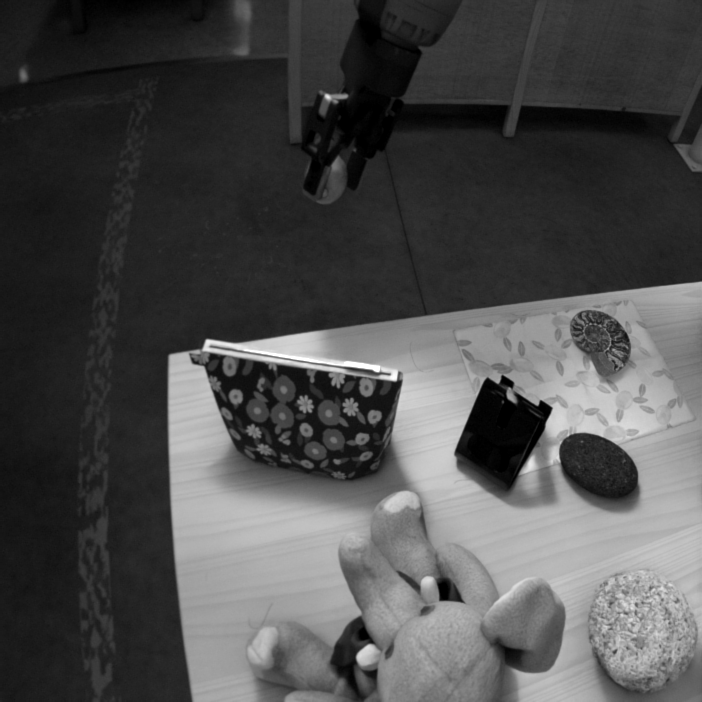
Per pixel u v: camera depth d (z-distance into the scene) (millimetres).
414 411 655
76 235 1391
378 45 499
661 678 517
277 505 534
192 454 523
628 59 2369
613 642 513
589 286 2060
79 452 1097
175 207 1600
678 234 2427
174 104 1846
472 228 2021
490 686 364
